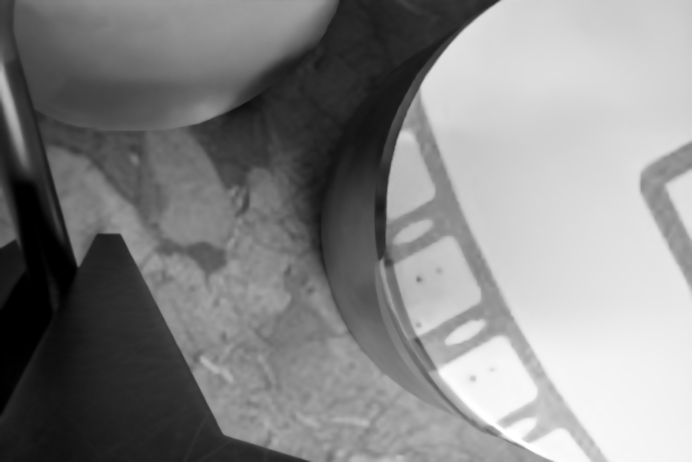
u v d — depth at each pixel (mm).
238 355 196
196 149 196
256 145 197
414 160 152
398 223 151
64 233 124
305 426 198
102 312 119
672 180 158
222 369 196
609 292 156
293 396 198
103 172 193
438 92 152
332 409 199
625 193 156
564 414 155
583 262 155
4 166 117
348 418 199
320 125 199
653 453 157
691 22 159
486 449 204
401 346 157
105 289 123
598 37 156
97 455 95
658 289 157
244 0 155
